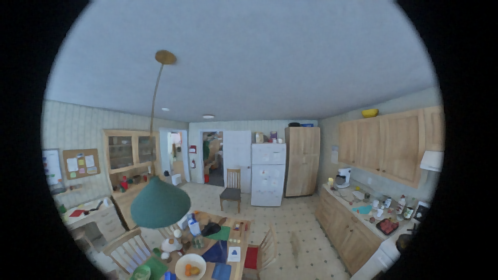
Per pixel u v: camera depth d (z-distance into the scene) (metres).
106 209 0.429
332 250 0.543
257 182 2.091
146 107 1.169
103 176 0.671
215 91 0.933
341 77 0.491
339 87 0.635
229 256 0.479
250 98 1.158
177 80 0.640
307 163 2.214
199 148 3.222
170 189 0.366
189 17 0.197
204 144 4.229
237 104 1.406
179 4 0.136
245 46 0.385
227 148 2.969
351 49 0.240
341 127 1.312
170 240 0.484
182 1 0.129
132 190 0.969
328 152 2.021
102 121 0.752
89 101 0.414
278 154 2.036
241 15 0.219
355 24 0.120
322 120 2.326
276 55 0.436
